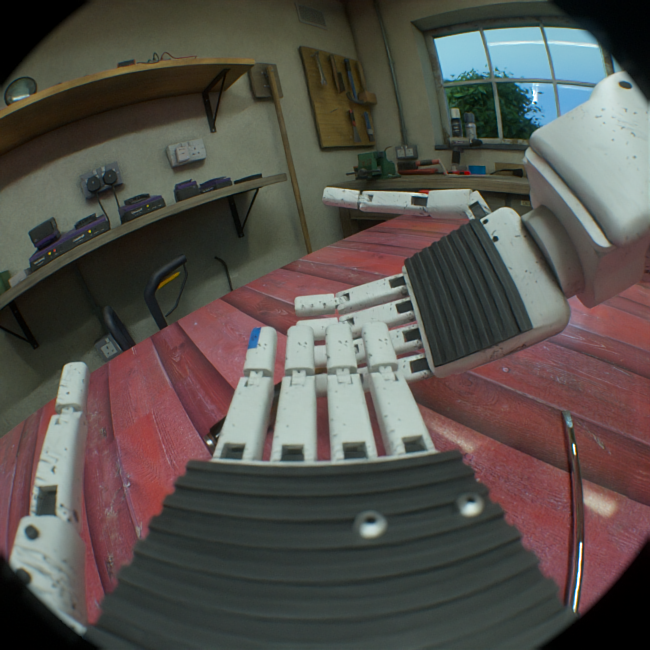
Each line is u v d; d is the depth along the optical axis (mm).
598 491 82
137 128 656
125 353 359
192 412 230
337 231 1557
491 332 112
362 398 99
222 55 729
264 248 1235
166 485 161
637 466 74
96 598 67
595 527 65
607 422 115
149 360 327
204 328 375
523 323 99
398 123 1379
